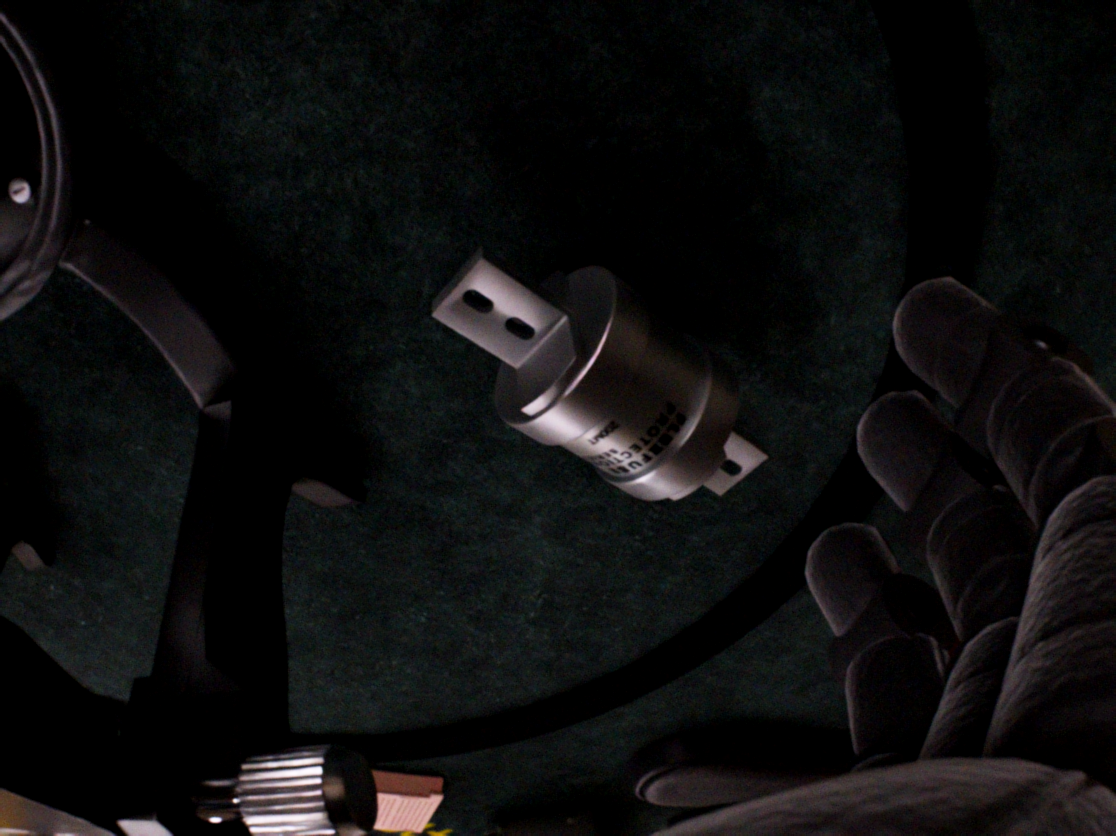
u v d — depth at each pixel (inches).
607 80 4.53
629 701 8.89
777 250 5.40
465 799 10.66
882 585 4.46
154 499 6.29
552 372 4.60
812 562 4.96
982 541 3.67
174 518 6.46
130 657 7.79
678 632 8.25
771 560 7.55
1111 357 6.44
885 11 4.20
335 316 5.38
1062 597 2.00
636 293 4.91
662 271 5.43
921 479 4.31
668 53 4.44
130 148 4.37
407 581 7.24
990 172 5.10
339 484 6.05
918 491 4.33
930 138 4.79
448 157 4.74
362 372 5.70
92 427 5.72
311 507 6.52
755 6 4.28
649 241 5.27
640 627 8.10
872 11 4.31
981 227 5.41
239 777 3.27
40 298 4.93
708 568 7.58
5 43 3.41
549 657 8.29
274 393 5.73
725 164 4.95
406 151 4.68
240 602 4.44
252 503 5.00
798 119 4.78
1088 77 4.61
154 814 3.14
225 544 4.57
